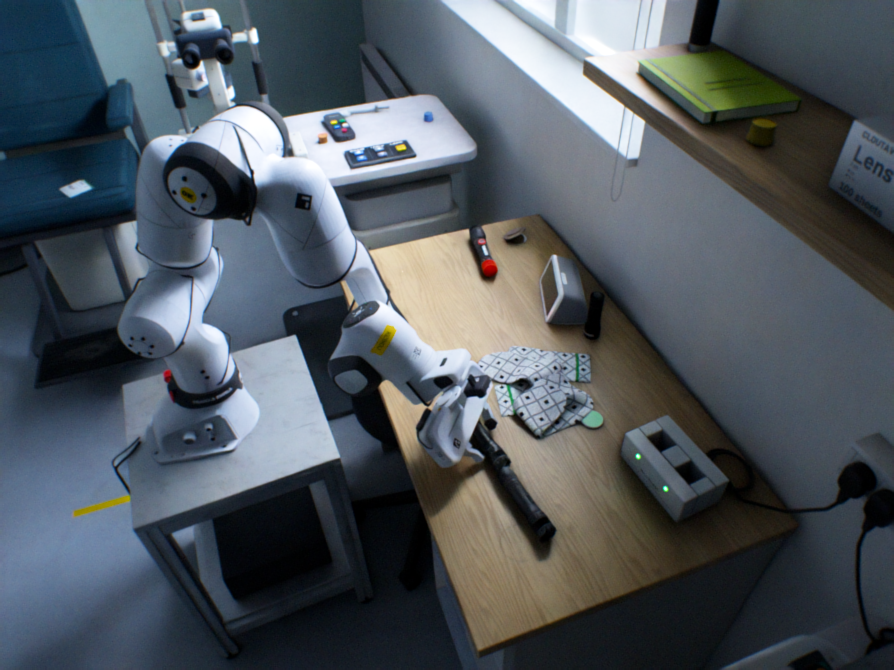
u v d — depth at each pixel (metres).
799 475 1.010
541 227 1.640
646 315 1.332
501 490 1.073
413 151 1.758
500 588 0.949
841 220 0.600
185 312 1.063
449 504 1.055
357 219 1.867
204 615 1.434
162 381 1.431
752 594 1.213
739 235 1.007
